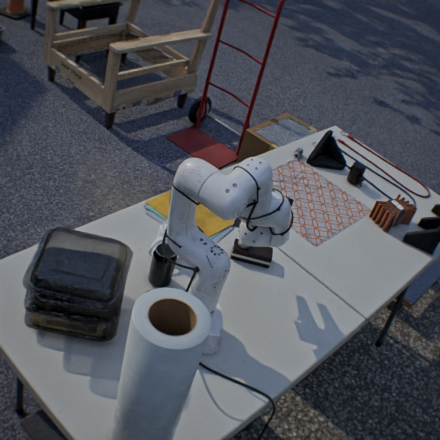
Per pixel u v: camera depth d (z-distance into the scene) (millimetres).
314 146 2409
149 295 954
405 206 2078
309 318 1636
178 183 1245
